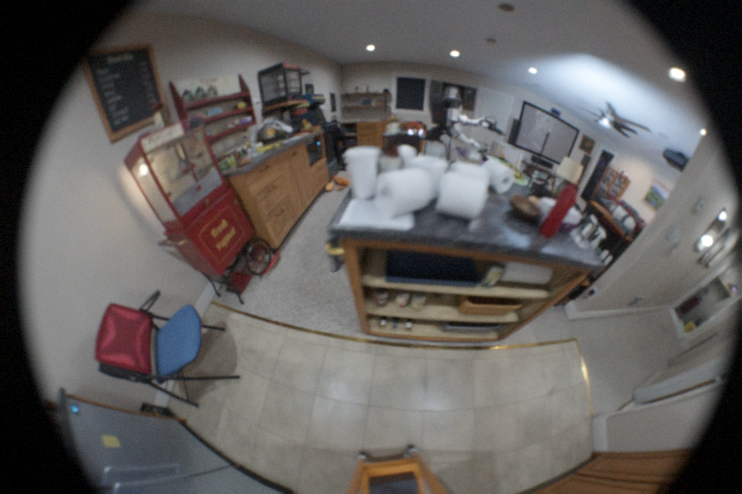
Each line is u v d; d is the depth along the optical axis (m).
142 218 0.522
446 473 0.546
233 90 0.877
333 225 0.423
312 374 0.951
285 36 0.954
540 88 1.799
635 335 0.758
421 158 0.488
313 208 2.191
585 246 0.397
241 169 0.933
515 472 0.451
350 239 0.471
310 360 1.010
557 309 1.191
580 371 0.776
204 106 0.693
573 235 0.440
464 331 0.997
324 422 0.763
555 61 0.686
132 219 0.444
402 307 0.887
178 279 0.889
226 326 1.099
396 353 1.059
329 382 0.926
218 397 0.734
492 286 0.656
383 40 1.491
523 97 2.519
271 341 1.069
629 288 0.662
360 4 0.589
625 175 1.690
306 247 1.696
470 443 0.652
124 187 0.333
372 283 0.672
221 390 0.773
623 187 1.847
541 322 1.129
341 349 1.071
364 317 0.855
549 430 0.571
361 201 0.500
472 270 0.700
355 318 1.221
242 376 0.874
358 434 0.729
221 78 0.681
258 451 0.569
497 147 2.767
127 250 0.434
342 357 1.036
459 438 0.684
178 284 0.889
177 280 0.879
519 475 0.427
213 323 1.098
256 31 0.624
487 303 0.883
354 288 0.657
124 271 0.417
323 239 1.773
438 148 4.277
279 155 1.293
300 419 0.758
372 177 0.470
